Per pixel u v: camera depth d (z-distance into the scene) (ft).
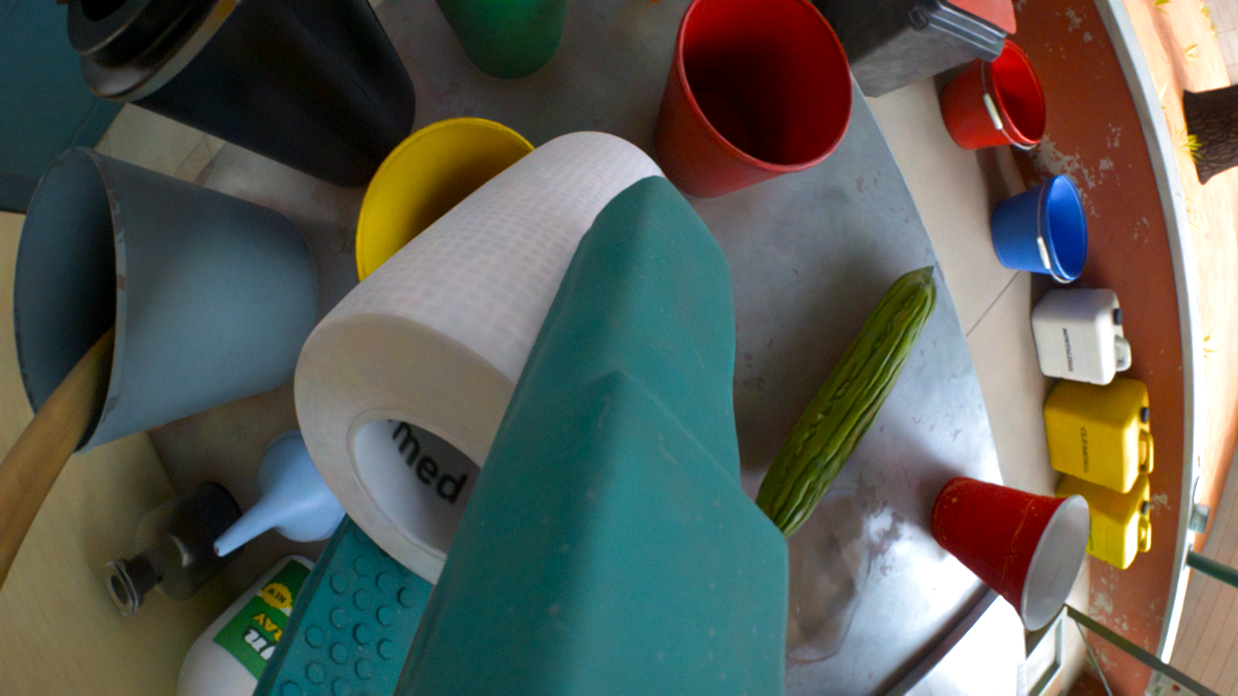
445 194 0.645
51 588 0.318
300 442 0.665
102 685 0.333
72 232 0.353
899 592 0.946
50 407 0.239
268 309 0.598
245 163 0.724
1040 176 3.544
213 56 0.271
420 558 0.194
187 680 0.388
